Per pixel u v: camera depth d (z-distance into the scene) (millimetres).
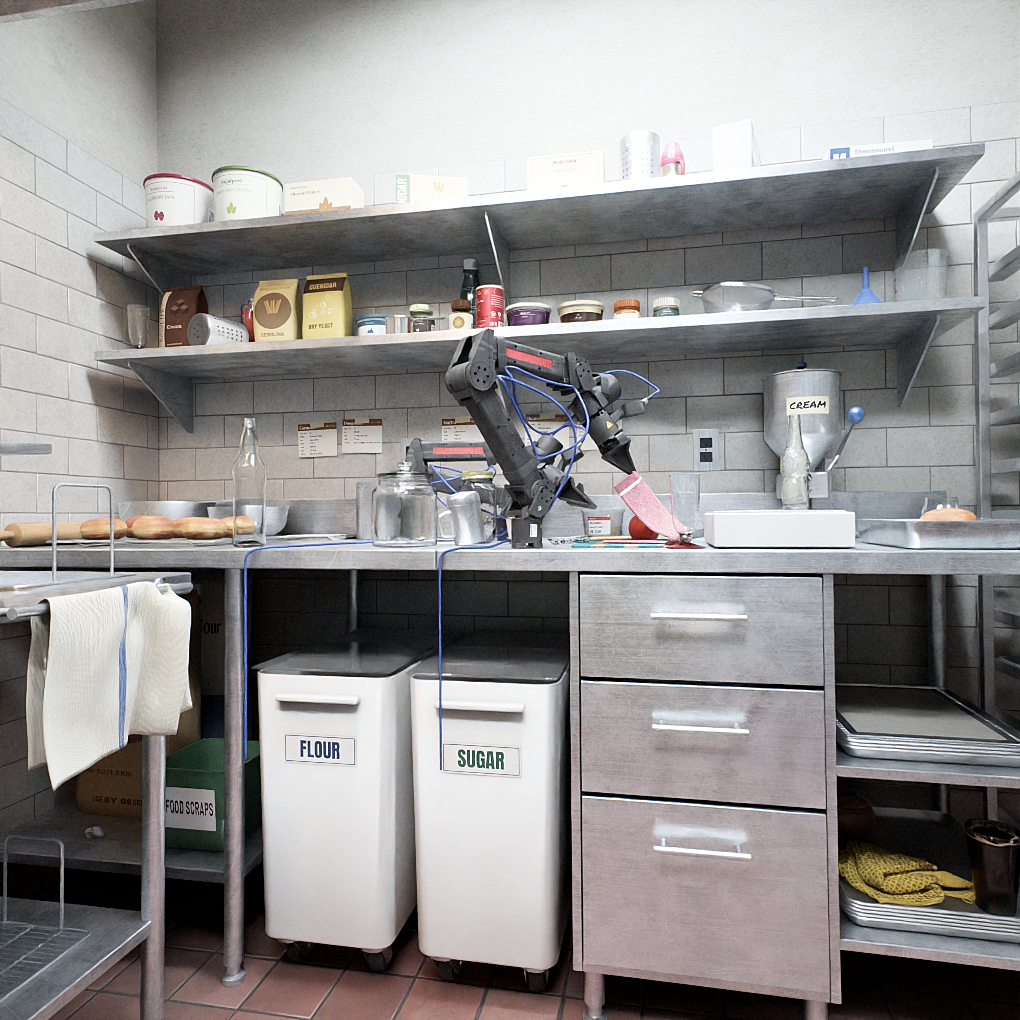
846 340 1830
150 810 1324
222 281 2266
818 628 1234
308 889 1476
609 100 2027
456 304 1936
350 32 2187
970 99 1842
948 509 1314
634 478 1488
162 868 1337
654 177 1734
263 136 2243
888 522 1317
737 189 1703
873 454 1878
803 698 1237
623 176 1811
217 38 2278
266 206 2028
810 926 1231
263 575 2227
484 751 1396
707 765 1268
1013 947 1235
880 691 1644
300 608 2200
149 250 2064
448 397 2112
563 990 1461
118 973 1534
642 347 1884
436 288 2124
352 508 2140
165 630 1188
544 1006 1412
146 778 1325
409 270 2143
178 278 2222
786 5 1935
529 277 2067
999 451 1819
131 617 1152
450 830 1413
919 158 1577
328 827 1466
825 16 1915
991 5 1836
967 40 1846
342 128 2189
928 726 1375
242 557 1454
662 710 1285
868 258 1886
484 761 1396
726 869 1260
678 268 1983
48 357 1898
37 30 1882
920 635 1851
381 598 2148
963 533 1223
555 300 2051
